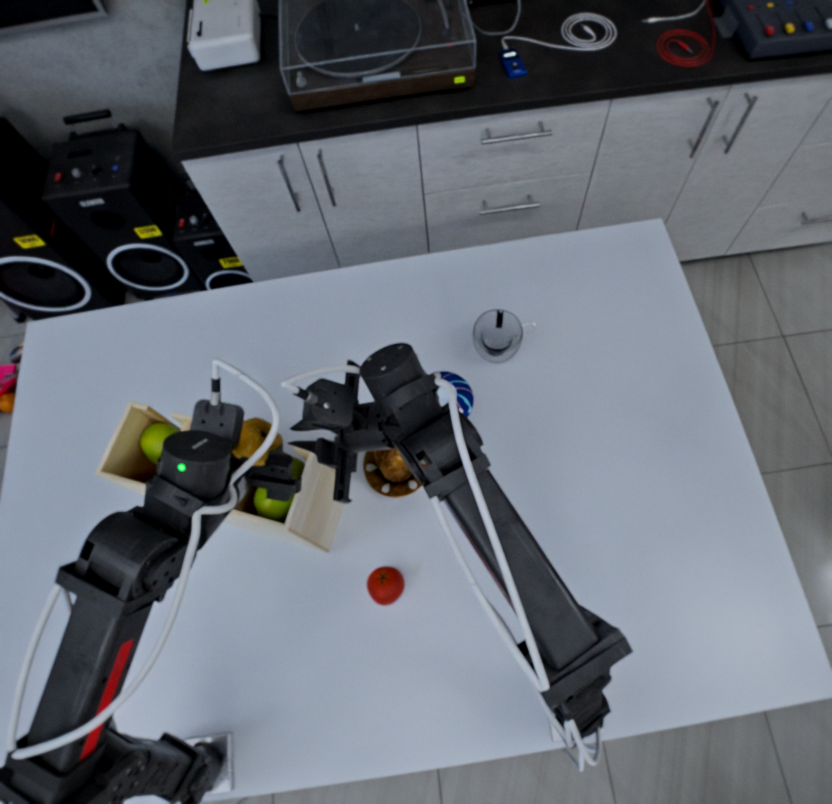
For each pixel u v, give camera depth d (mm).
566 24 1323
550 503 999
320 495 869
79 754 475
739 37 1250
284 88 1294
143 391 1136
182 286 2034
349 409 595
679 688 873
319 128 1236
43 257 1741
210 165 1308
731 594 921
